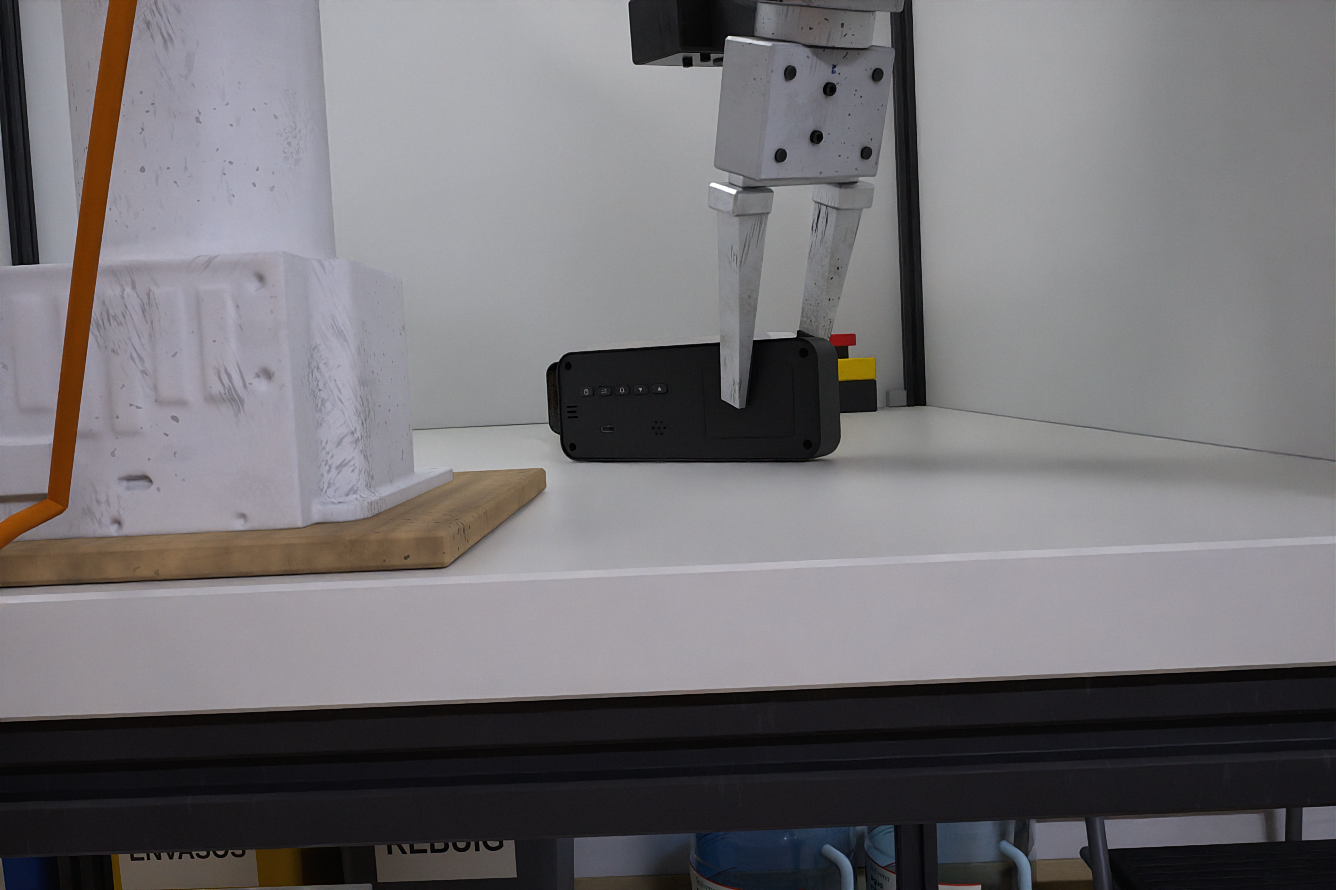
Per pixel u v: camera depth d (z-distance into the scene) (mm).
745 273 530
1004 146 857
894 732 291
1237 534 278
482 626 273
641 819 285
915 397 1194
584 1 1189
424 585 272
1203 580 268
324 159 374
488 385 1219
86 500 304
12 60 1187
